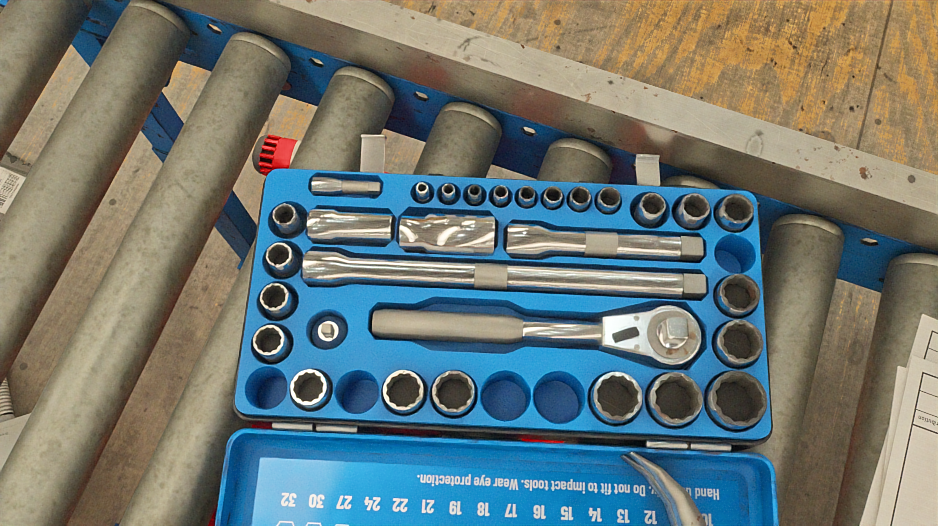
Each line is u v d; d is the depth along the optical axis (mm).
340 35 583
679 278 513
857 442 542
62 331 1344
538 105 577
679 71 1512
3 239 559
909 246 578
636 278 512
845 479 539
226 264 1384
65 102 1476
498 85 571
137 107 609
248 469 508
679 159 578
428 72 588
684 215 522
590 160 584
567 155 585
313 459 510
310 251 515
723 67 1516
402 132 695
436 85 601
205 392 528
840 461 1294
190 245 574
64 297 1362
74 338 543
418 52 568
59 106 1473
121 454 1284
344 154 586
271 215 530
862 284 658
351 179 545
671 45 1529
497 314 512
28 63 613
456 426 493
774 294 560
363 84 600
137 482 1271
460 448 510
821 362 1344
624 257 524
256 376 503
